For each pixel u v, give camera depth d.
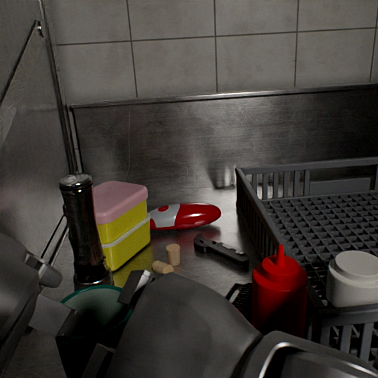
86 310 0.463
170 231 0.809
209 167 1.007
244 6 0.890
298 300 0.369
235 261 0.677
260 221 0.666
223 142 0.986
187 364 0.199
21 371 0.484
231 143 0.989
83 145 0.953
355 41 0.944
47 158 0.751
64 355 0.400
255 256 0.703
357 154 1.035
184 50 0.912
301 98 0.964
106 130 0.945
